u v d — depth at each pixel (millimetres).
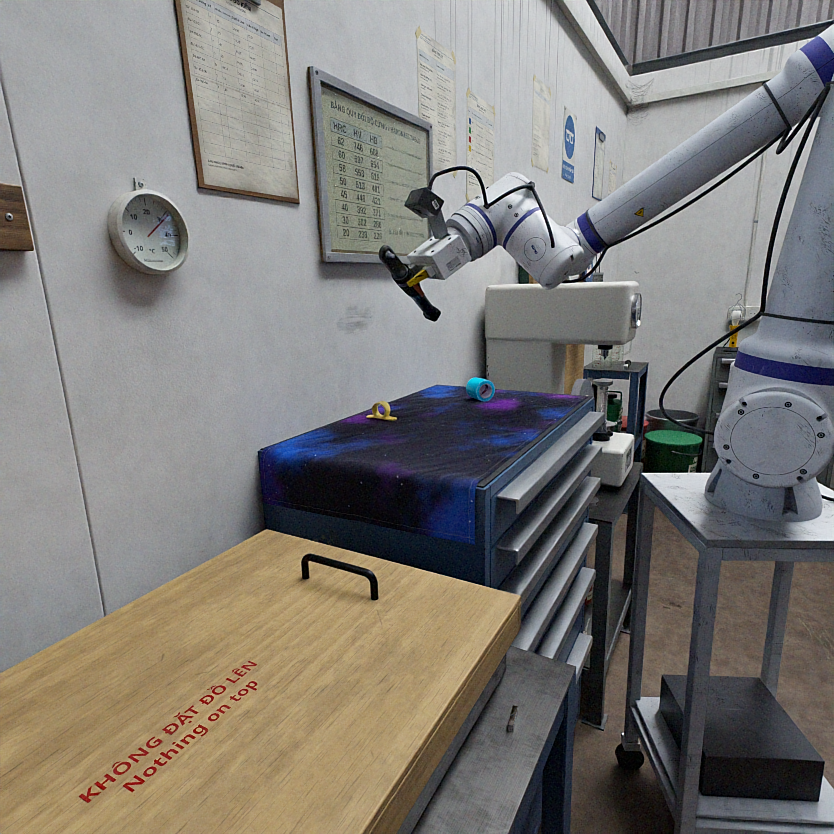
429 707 507
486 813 525
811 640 2007
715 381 3227
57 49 667
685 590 2328
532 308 1701
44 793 437
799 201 834
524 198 1060
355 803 418
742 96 3186
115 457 772
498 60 1743
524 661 726
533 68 2010
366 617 643
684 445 3126
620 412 3121
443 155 1495
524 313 1717
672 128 3379
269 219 976
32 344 670
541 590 1106
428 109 1405
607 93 2988
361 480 885
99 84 710
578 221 1127
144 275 783
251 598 689
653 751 1309
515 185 1062
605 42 2840
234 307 926
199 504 904
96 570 769
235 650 593
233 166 894
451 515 814
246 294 946
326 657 577
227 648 597
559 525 1108
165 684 547
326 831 398
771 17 3164
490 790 547
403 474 851
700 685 1056
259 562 778
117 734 489
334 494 916
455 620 633
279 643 602
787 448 859
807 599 2254
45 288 677
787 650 1956
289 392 1061
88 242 714
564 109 2364
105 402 752
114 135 731
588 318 1626
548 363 1721
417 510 840
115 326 754
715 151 976
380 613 650
